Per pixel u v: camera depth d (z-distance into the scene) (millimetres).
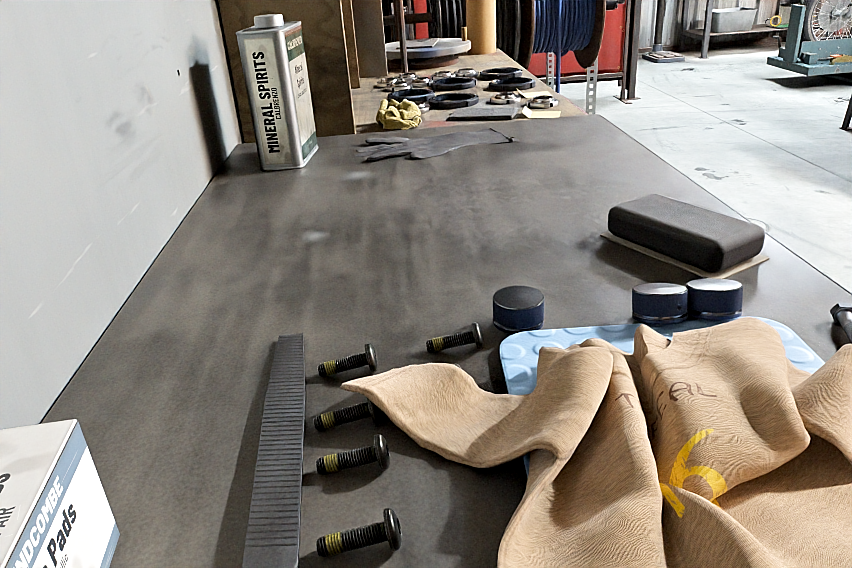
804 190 3270
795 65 5246
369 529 319
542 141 962
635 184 771
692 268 566
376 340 500
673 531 297
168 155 742
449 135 1012
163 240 702
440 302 546
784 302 509
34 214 455
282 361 471
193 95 860
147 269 650
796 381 398
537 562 292
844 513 311
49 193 478
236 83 1077
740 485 331
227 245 688
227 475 379
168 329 536
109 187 580
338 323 526
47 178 477
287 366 465
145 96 687
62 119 507
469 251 633
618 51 5165
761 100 4997
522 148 936
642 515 290
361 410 405
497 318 494
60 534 279
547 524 317
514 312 481
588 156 881
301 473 364
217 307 565
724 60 6595
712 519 281
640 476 306
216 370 477
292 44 888
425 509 346
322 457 373
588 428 364
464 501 349
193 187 825
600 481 321
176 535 341
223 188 864
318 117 1109
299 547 329
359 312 540
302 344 492
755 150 3902
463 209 735
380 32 1635
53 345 465
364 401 432
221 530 342
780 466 341
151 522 350
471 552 319
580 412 341
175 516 353
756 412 339
